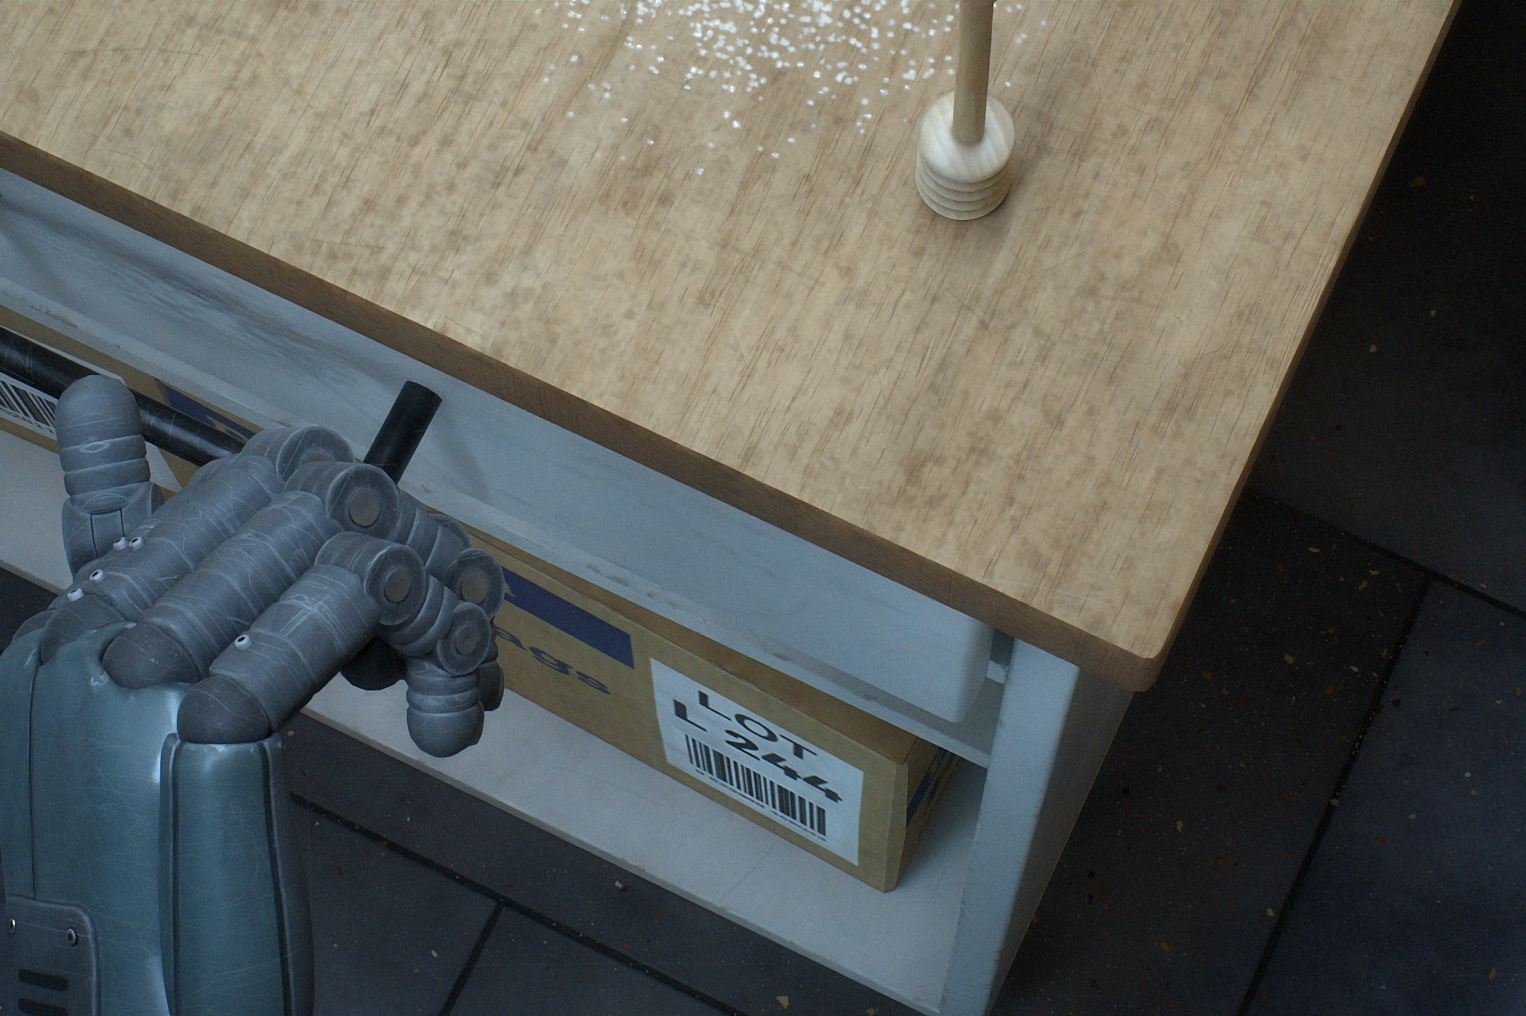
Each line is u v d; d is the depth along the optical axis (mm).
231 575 638
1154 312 794
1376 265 1698
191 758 613
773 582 902
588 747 1514
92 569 674
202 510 658
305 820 1614
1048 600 772
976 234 801
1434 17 818
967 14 720
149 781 621
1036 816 1085
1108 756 1619
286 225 804
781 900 1491
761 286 798
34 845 642
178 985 618
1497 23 1739
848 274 798
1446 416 1672
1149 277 797
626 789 1508
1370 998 1580
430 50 818
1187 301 795
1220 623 1639
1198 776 1615
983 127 775
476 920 1597
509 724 1518
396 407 889
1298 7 819
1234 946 1589
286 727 1628
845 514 780
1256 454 794
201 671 633
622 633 1309
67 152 811
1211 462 782
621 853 1498
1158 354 791
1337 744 1619
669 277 799
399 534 657
